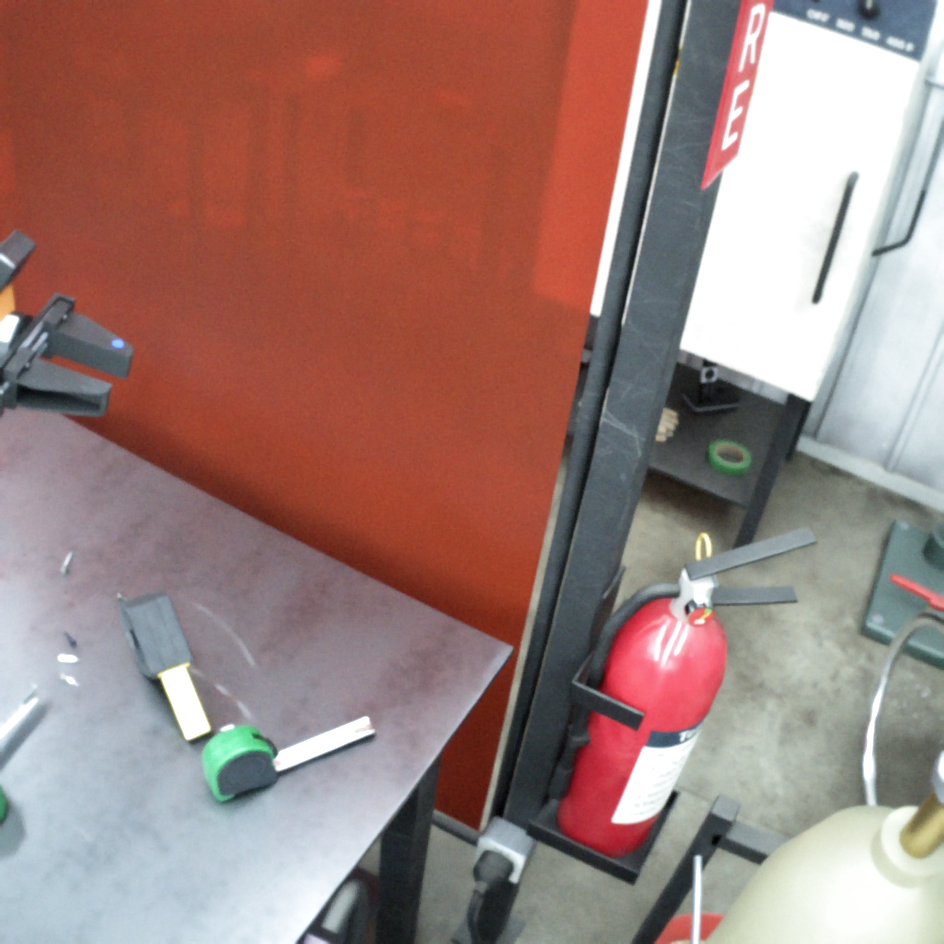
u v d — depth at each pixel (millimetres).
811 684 2185
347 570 1110
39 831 803
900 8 1571
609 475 945
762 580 2433
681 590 988
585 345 3067
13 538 1076
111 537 1100
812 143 1761
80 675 947
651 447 946
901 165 2288
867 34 1632
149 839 820
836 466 2836
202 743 910
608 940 1661
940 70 2085
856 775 1993
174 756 893
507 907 1525
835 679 2202
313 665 1002
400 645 1037
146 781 866
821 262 1885
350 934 932
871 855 642
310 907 794
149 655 898
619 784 1126
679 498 2640
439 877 1732
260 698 961
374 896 1411
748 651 2246
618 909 1714
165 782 869
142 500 1153
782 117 1762
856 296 2400
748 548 977
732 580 2422
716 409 2661
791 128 1765
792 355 2029
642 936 1064
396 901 1346
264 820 855
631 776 1110
